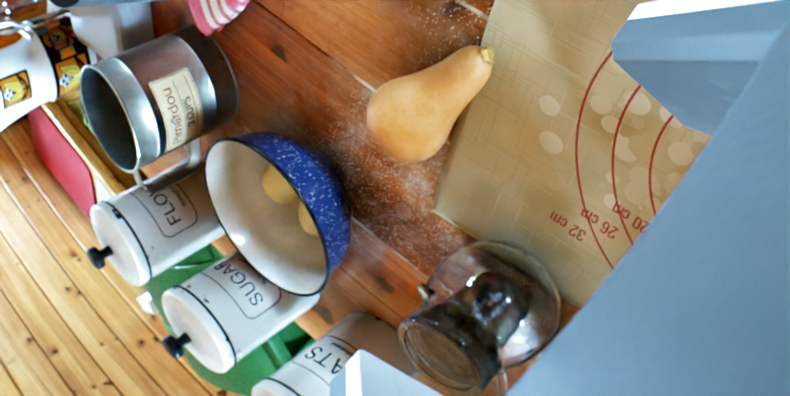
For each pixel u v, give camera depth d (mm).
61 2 178
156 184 748
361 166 663
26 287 2306
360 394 78
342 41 625
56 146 2604
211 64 729
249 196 738
